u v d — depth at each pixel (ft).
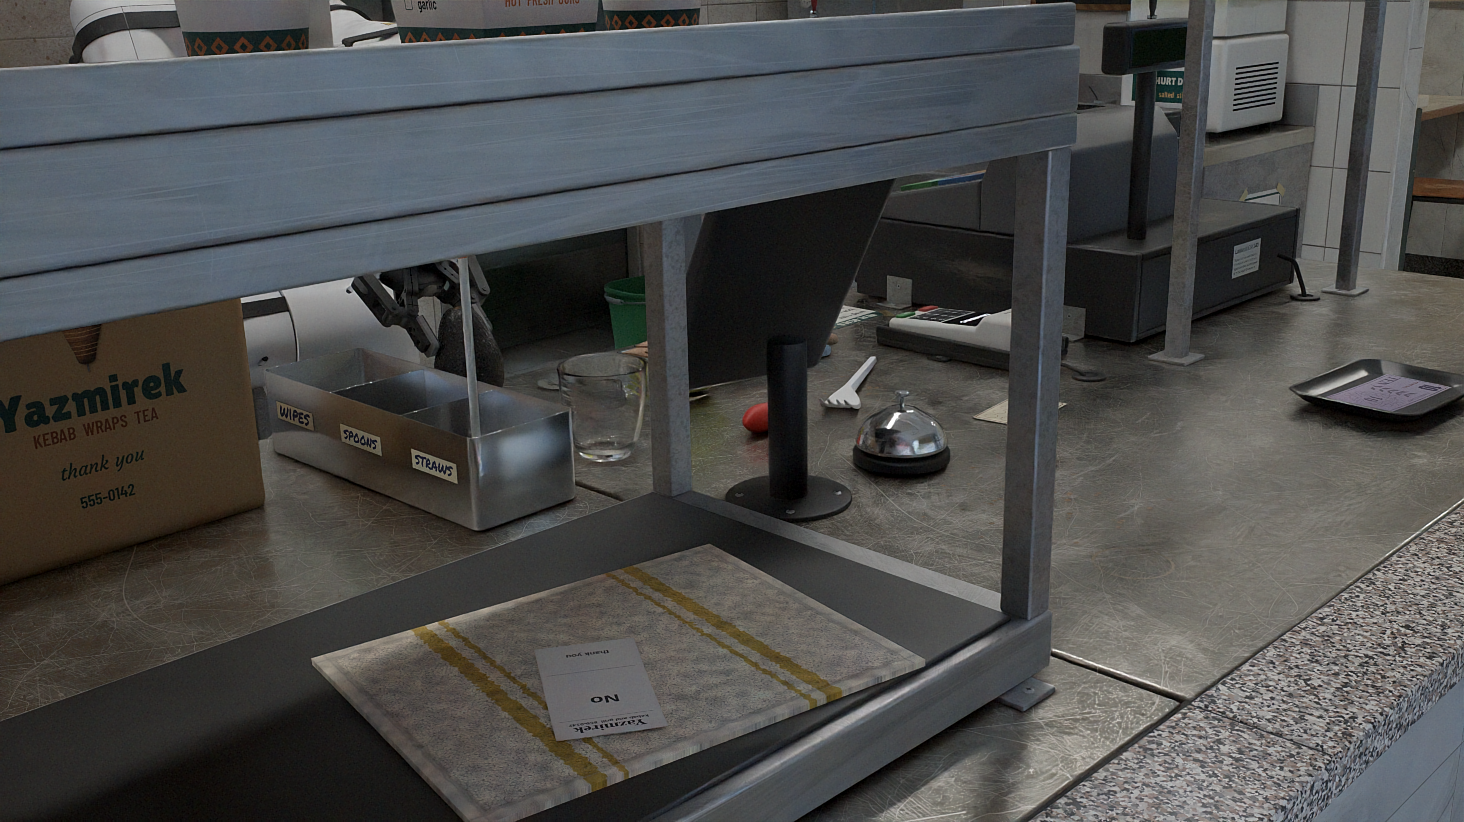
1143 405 4.669
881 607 2.904
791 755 2.397
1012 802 2.499
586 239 17.809
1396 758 3.132
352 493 4.030
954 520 3.751
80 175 1.396
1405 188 11.804
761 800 2.349
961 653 2.734
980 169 12.054
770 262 3.657
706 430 4.508
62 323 1.411
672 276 3.409
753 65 2.019
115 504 3.640
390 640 2.773
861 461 4.122
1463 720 3.443
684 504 3.475
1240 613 3.193
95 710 2.561
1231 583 3.345
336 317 5.773
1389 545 3.539
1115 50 5.170
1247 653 3.011
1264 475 4.027
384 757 2.390
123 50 5.664
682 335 3.471
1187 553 3.516
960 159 2.391
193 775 2.348
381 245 1.647
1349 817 2.986
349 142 1.593
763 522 3.390
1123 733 2.712
